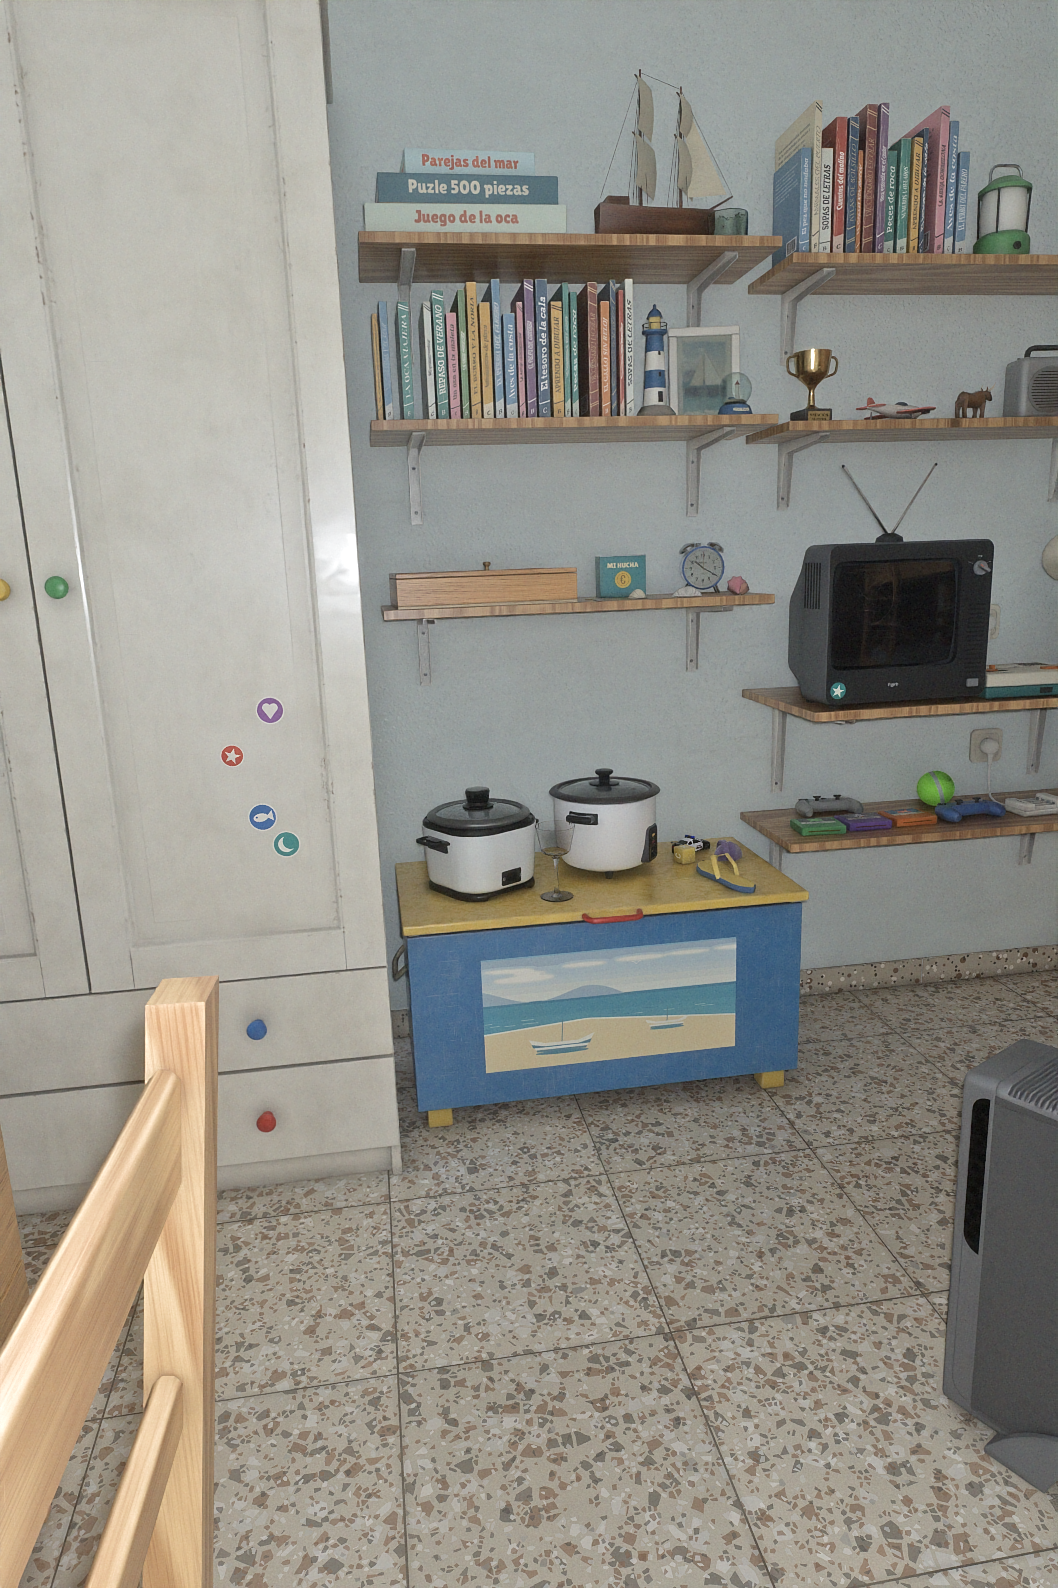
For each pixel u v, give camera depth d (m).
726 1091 2.137
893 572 1.978
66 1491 1.258
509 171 1.844
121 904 1.674
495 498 2.198
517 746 2.327
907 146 1.960
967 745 2.506
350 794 1.694
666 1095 2.130
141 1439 0.518
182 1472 0.577
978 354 2.295
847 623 1.982
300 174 1.480
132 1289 0.445
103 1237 0.398
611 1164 1.895
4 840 1.627
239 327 1.513
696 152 1.986
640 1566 1.138
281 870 1.705
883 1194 1.778
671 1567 1.136
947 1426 1.305
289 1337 1.497
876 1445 1.281
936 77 2.149
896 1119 2.010
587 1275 1.604
